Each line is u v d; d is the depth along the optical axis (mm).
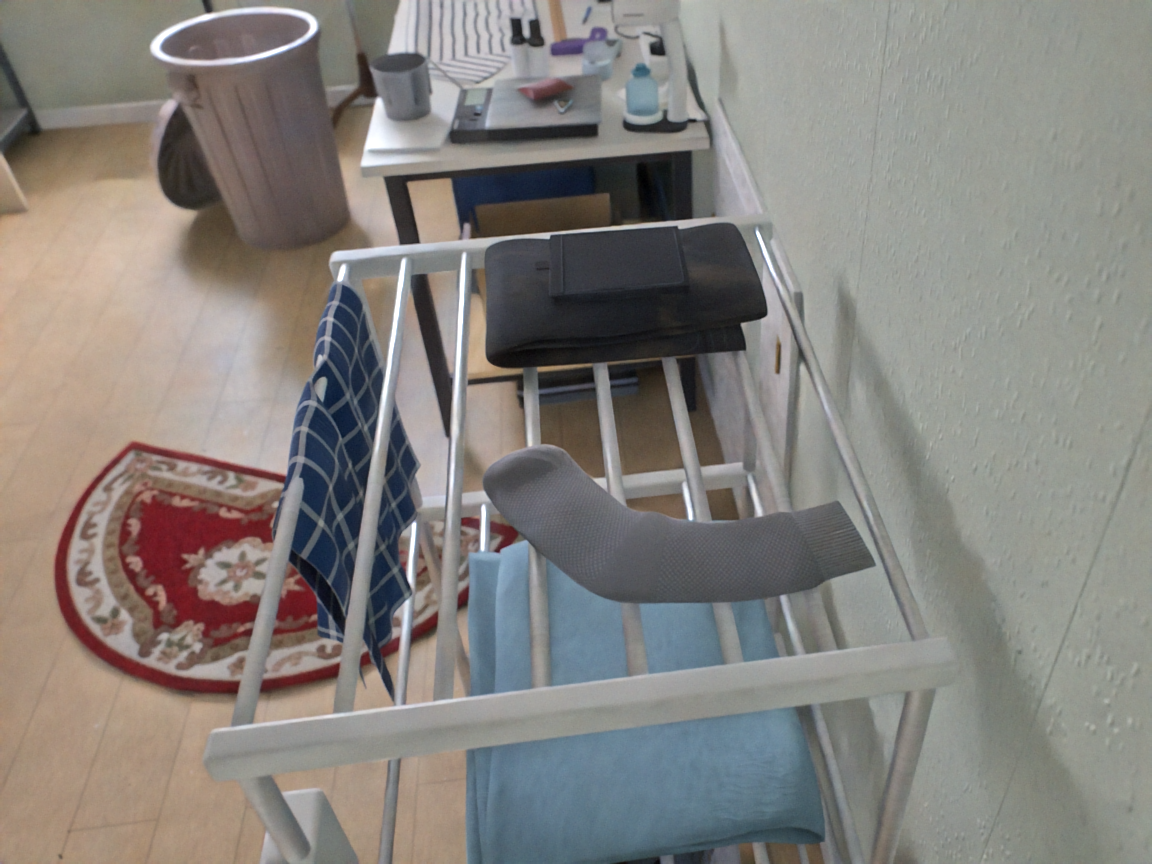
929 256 889
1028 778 795
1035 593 744
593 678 1244
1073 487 666
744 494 1587
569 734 736
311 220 3190
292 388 2662
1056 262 655
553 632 1300
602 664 1260
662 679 741
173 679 1944
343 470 1037
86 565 2179
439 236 3262
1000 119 715
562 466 907
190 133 3349
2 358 2808
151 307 2987
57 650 2019
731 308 1075
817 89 1209
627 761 1154
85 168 3733
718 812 1102
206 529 2253
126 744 1849
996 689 842
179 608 2084
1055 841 756
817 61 1195
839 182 1157
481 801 1127
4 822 1738
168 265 3172
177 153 3327
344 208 3313
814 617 786
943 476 915
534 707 726
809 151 1282
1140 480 582
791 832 1114
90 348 2832
